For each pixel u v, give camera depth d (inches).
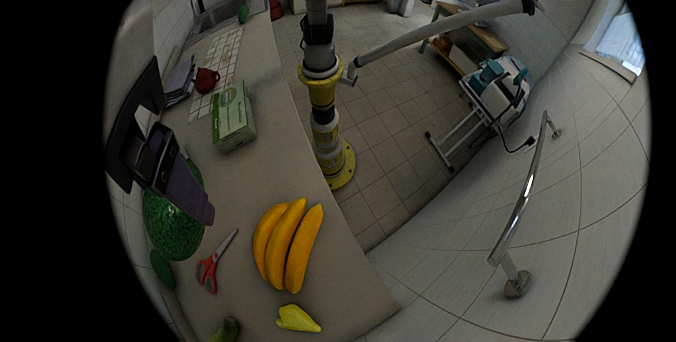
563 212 5.31
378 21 105.82
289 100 17.38
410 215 47.64
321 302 8.82
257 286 7.90
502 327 2.89
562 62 31.13
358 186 49.12
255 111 15.69
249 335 4.68
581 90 11.01
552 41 42.81
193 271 5.42
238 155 12.92
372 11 113.82
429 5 160.12
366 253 39.31
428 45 102.88
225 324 3.71
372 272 10.99
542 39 47.29
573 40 29.79
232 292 6.56
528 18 49.26
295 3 85.62
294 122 16.20
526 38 54.82
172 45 13.63
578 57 17.15
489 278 6.91
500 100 24.78
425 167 57.08
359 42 86.83
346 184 48.63
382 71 77.70
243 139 13.13
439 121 69.54
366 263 11.30
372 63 79.29
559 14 33.56
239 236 9.53
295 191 12.97
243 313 5.86
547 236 5.37
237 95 13.49
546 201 7.86
